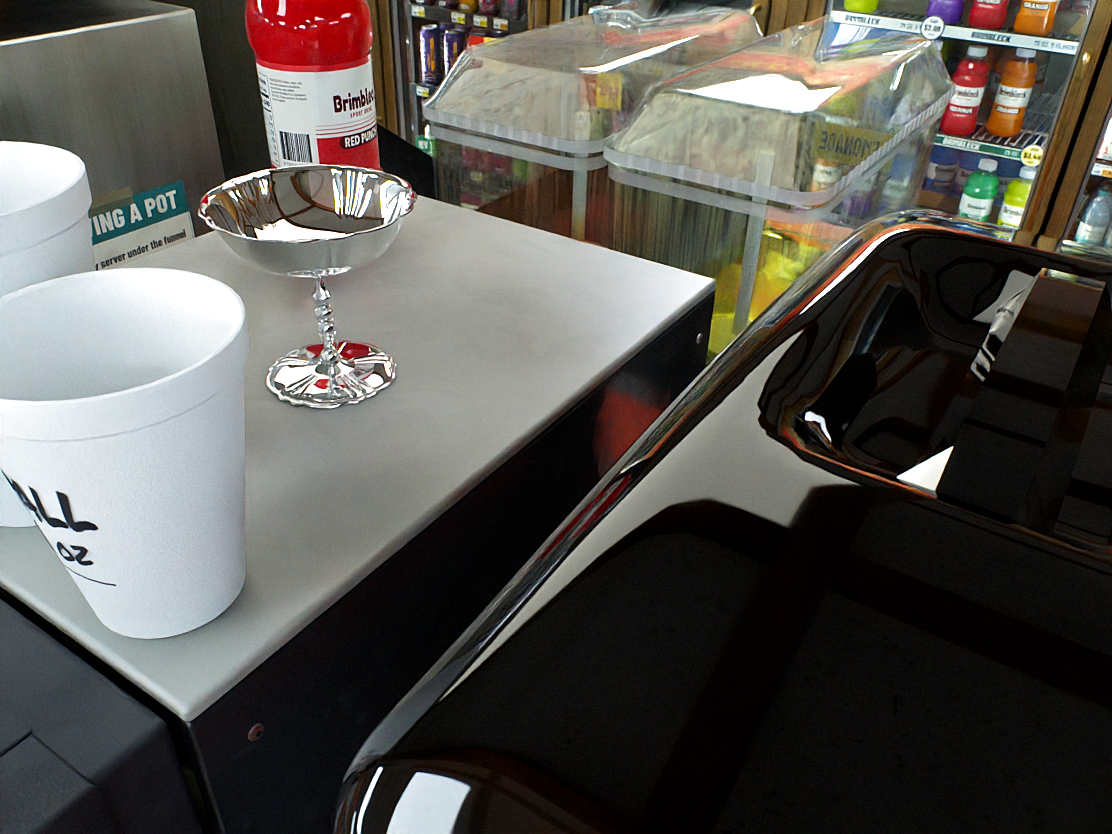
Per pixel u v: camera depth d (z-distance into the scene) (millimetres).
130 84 797
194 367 267
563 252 617
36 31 730
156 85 818
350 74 526
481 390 469
